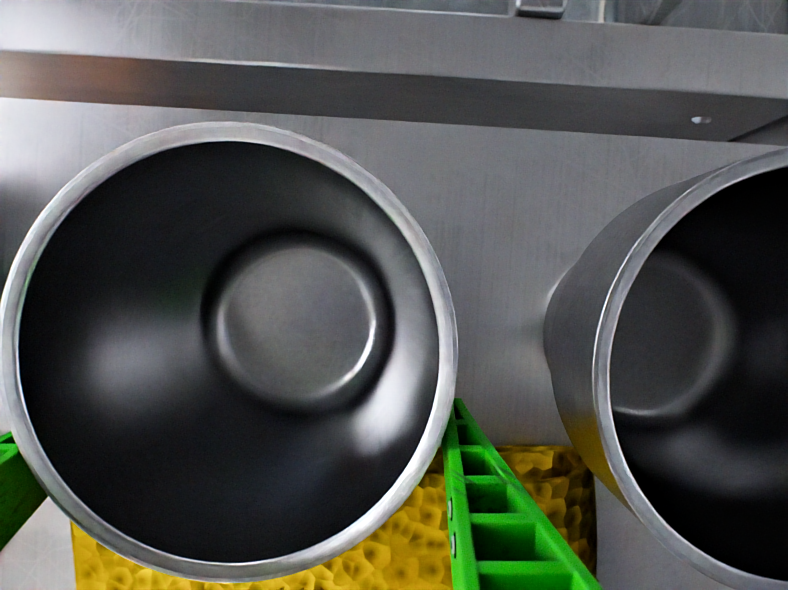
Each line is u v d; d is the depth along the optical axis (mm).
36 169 208
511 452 202
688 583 211
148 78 234
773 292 178
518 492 102
